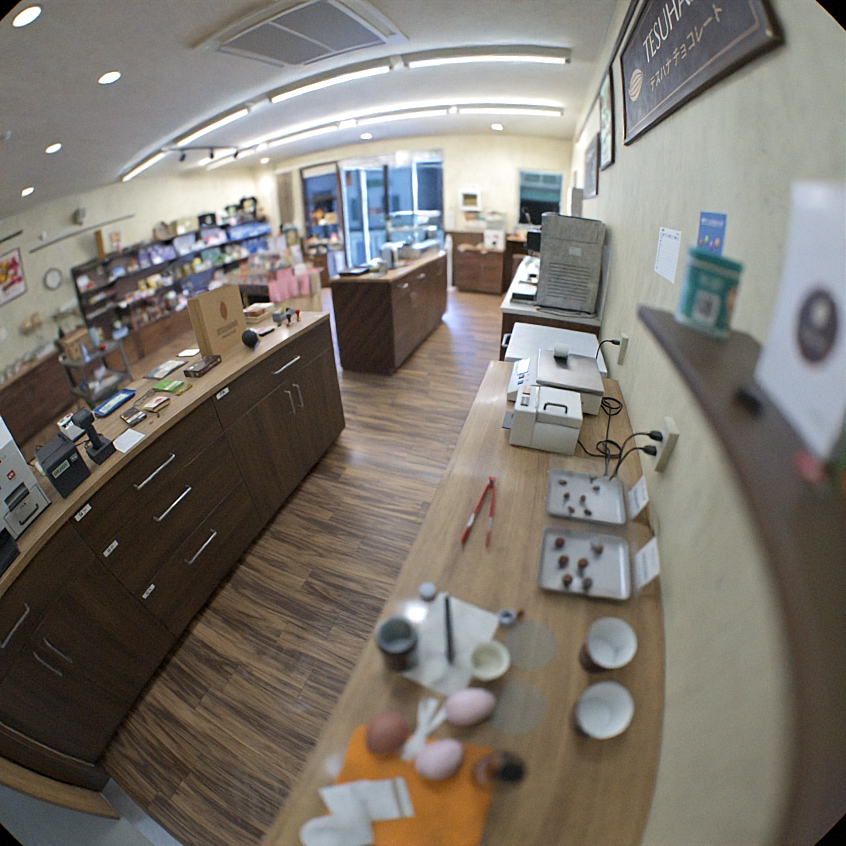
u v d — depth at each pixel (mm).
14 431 2247
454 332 4160
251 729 919
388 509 1928
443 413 2709
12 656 370
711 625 360
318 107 2682
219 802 613
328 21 1004
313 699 1066
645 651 476
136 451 957
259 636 1279
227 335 1573
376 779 340
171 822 450
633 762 308
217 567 1397
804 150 153
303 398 1914
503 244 5142
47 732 359
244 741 869
